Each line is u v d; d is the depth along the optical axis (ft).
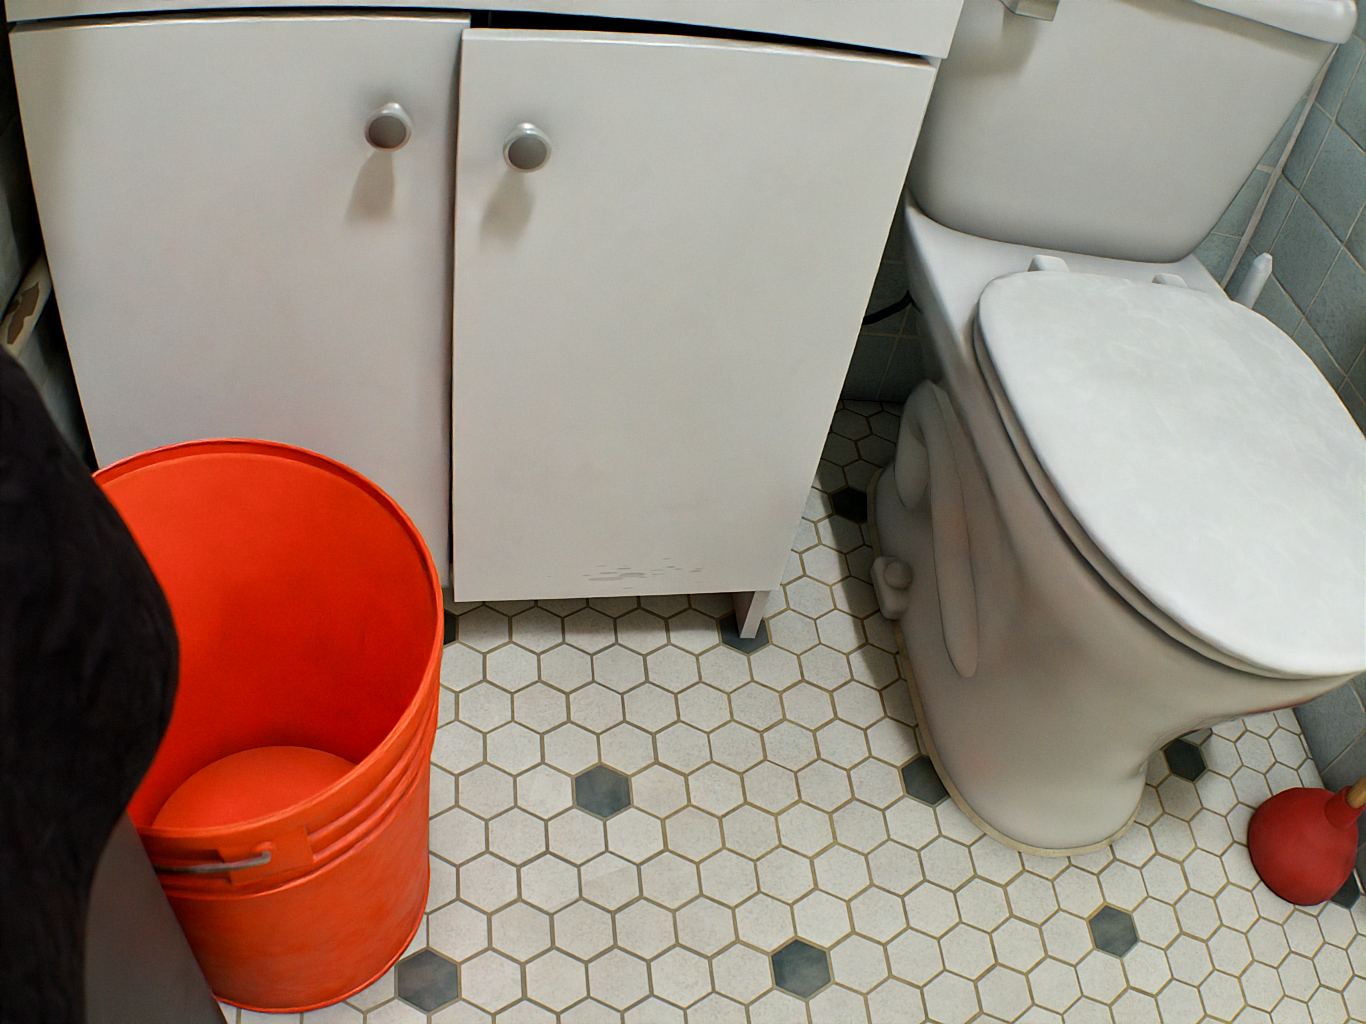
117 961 1.325
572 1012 2.867
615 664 3.687
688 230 2.509
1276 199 4.045
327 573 2.687
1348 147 3.569
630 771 3.422
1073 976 3.111
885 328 4.507
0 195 2.232
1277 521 2.492
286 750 3.258
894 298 4.395
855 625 3.946
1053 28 2.827
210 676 2.939
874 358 4.622
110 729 0.952
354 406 2.822
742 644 3.819
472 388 2.757
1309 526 2.503
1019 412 2.670
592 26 3.425
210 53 2.056
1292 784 3.707
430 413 2.869
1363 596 2.371
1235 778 3.699
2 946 0.687
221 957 2.338
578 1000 2.897
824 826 3.382
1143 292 3.107
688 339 2.750
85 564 0.917
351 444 2.917
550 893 3.104
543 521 3.157
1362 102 3.455
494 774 3.342
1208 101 3.011
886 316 4.065
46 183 2.205
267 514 2.581
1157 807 3.576
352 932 2.461
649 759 3.461
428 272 2.546
